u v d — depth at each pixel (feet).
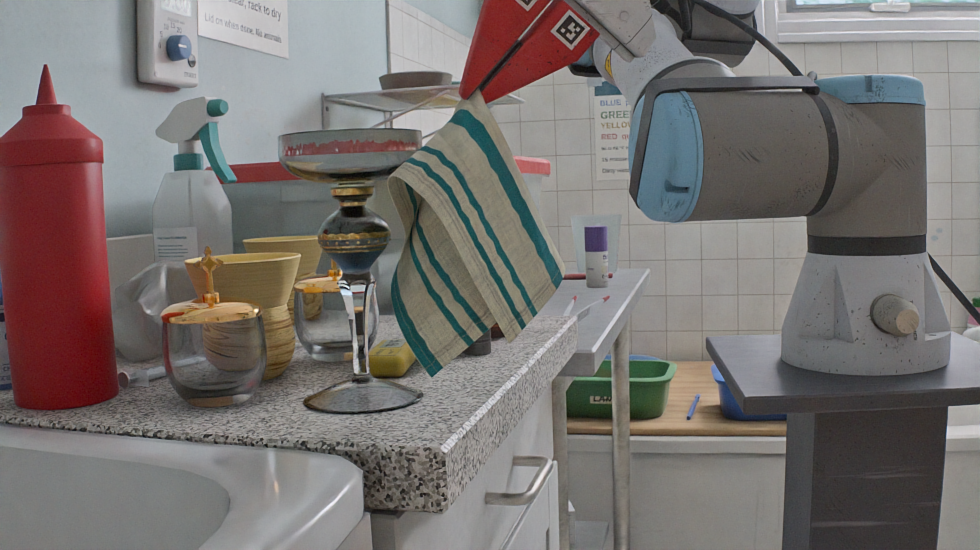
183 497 1.432
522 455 2.463
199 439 1.616
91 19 3.073
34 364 1.784
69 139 1.785
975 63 7.647
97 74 3.124
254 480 1.347
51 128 1.781
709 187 1.787
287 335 2.121
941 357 1.877
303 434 1.615
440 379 2.069
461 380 2.051
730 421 6.282
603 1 1.715
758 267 8.326
